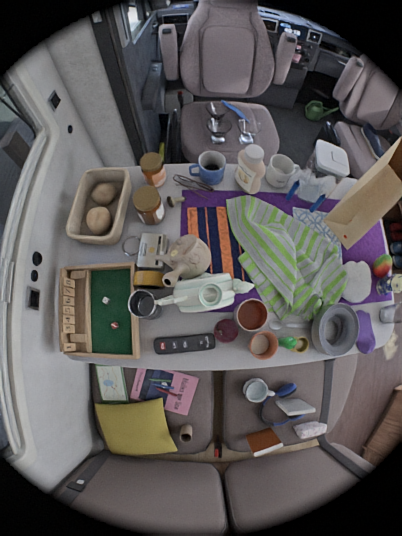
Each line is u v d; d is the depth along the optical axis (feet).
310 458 2.181
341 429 3.853
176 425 2.793
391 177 1.297
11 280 1.563
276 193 2.488
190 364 2.111
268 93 5.433
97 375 2.939
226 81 3.441
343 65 3.734
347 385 2.826
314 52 3.495
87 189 2.460
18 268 1.636
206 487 1.874
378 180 1.415
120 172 2.385
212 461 2.916
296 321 2.178
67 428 2.107
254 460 2.457
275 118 5.787
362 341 2.043
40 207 2.019
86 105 2.340
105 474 1.948
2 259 1.494
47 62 1.428
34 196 1.810
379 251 2.318
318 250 2.309
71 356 2.126
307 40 3.182
